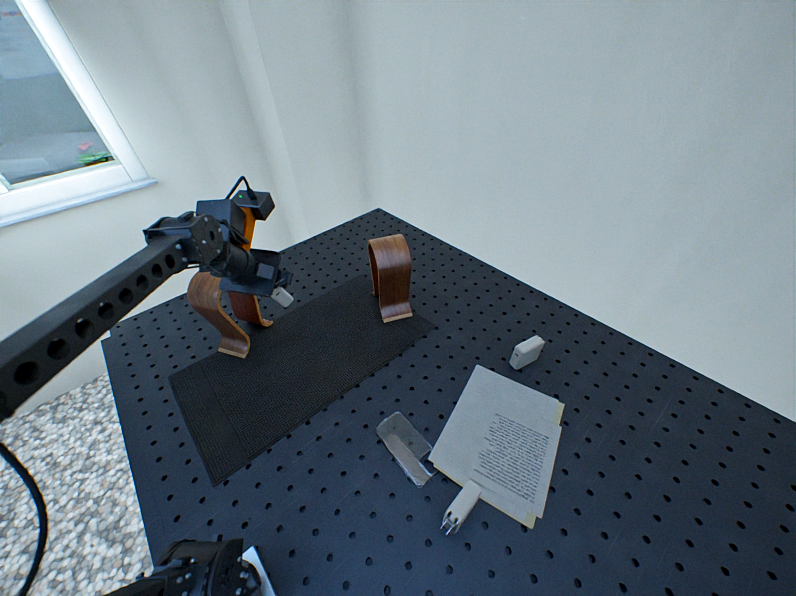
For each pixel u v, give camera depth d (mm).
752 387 941
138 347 968
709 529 578
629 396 772
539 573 546
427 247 1278
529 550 569
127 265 349
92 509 1384
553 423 732
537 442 703
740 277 844
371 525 609
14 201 1336
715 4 668
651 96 810
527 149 1117
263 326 1002
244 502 648
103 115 1371
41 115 3106
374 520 614
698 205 840
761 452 667
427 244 1293
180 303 1106
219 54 1493
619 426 721
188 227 406
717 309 916
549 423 732
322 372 865
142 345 973
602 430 716
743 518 587
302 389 830
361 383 837
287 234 2212
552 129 1025
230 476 686
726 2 656
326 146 1716
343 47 1515
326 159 1755
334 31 1456
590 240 1100
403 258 859
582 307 1247
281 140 1586
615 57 827
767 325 848
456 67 1175
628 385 794
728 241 828
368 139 1775
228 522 624
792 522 579
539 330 936
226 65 1530
